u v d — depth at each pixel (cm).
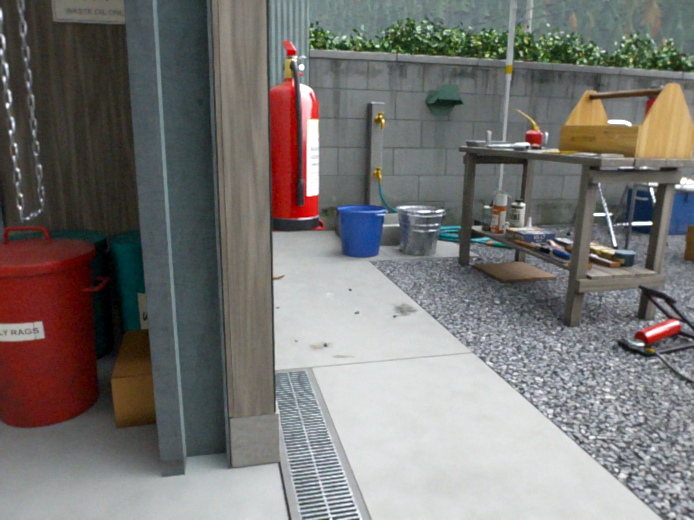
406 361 162.7
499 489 104.5
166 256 95.9
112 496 100.3
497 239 251.4
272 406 108.2
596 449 118.8
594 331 191.4
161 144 91.2
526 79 380.1
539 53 656.1
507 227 281.4
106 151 170.9
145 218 93.5
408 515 97.0
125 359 129.2
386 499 101.2
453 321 197.9
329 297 223.6
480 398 140.6
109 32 162.8
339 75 347.7
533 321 199.6
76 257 119.3
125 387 121.4
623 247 334.4
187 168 99.0
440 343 176.9
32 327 115.9
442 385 147.6
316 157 142.0
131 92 88.0
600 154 176.7
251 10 89.4
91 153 170.0
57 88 163.1
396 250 313.2
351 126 357.8
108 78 165.9
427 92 365.0
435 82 364.2
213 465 110.6
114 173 173.1
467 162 268.1
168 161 97.9
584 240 185.8
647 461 114.1
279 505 99.1
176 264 102.8
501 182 374.0
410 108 364.5
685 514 98.3
